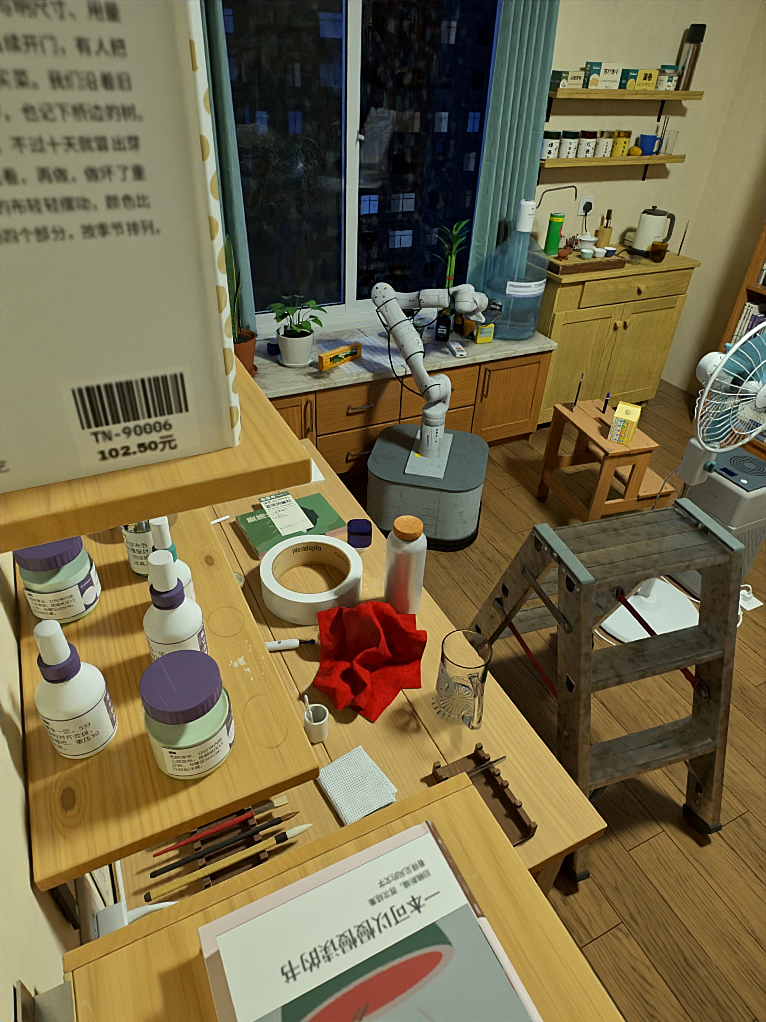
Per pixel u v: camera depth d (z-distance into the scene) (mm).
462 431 2772
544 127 2891
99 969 397
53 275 274
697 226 3587
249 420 385
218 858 856
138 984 392
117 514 322
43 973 431
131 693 582
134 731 551
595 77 2765
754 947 1476
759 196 3244
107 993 388
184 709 468
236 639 639
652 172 3291
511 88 2622
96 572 662
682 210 3520
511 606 1636
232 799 506
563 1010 390
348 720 1047
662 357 3493
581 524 1499
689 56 2908
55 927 494
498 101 2639
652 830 1689
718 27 3003
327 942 377
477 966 371
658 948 1466
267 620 1218
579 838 906
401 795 947
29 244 264
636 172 3247
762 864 1629
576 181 3119
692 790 1674
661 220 3134
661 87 2936
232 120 2258
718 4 2939
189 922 420
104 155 259
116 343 301
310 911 390
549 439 2731
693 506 1545
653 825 1700
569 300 3005
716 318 3612
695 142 3307
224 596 687
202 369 326
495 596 1718
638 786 1788
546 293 3010
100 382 307
